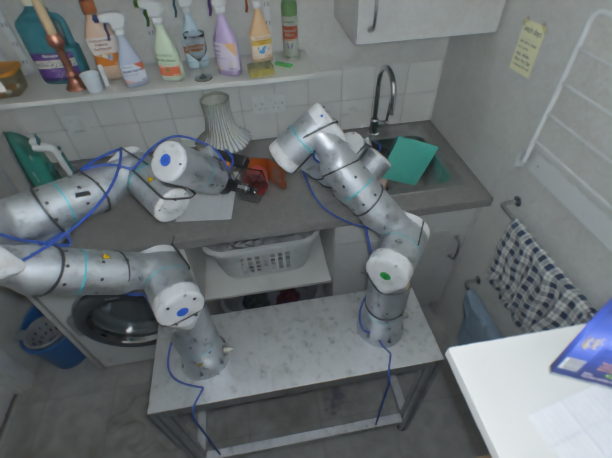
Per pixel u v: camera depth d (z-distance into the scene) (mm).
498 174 1376
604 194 956
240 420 1728
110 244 1308
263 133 1749
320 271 1760
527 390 424
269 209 1414
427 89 1730
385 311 1075
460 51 1511
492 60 1321
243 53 1487
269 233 1352
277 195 1472
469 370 442
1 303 1760
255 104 1631
